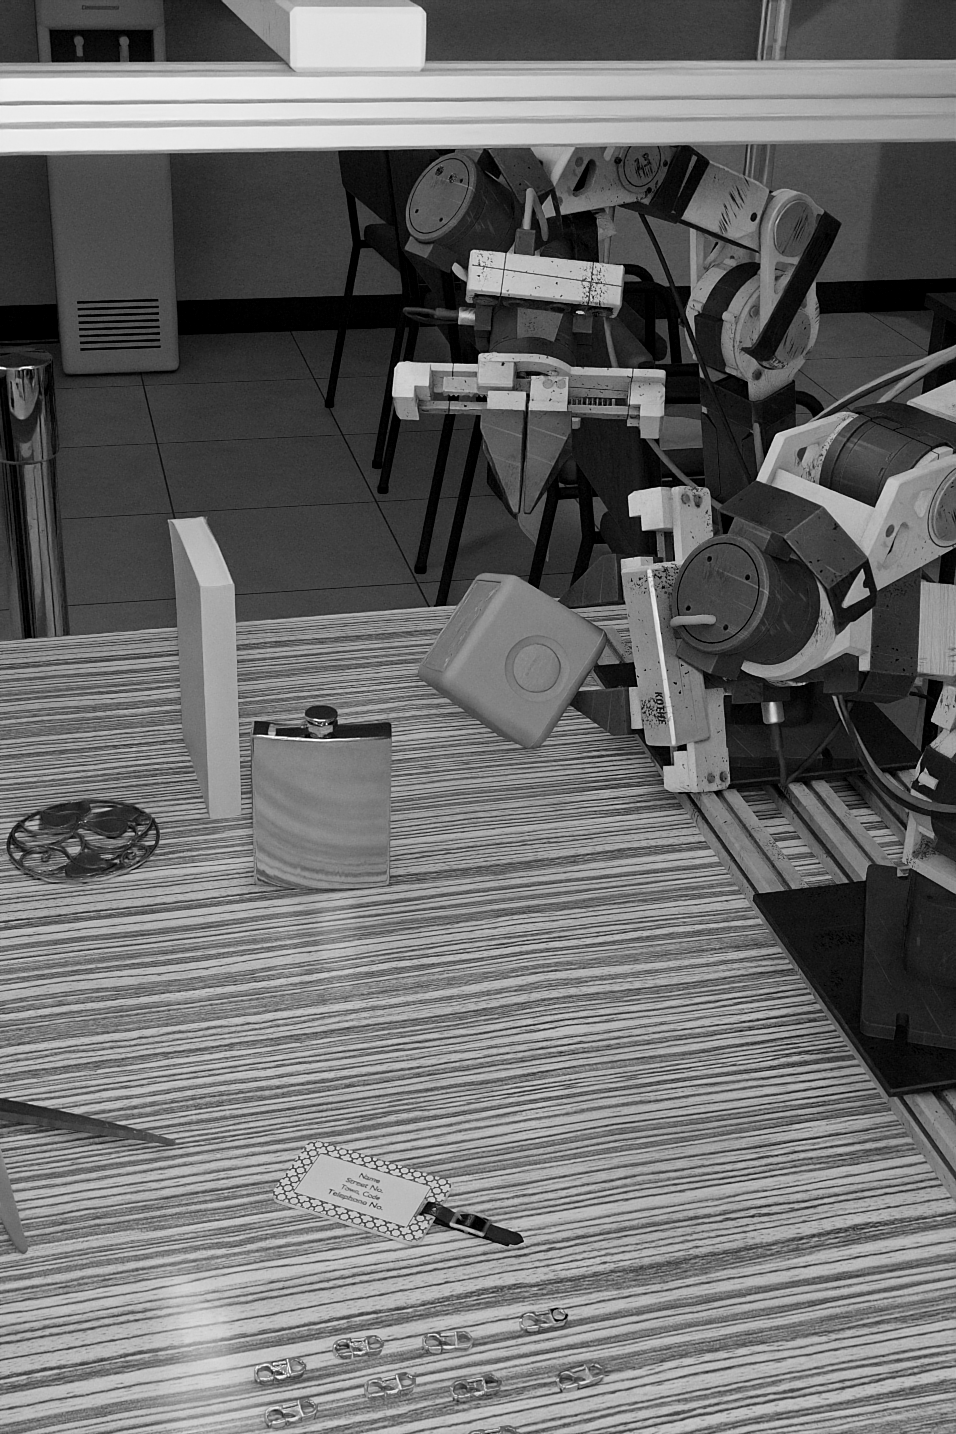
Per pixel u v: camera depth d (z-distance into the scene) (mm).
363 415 4593
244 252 5104
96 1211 968
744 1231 972
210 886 1249
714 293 1231
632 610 894
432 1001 1142
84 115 461
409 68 472
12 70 453
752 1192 999
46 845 1278
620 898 1253
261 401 4664
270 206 5061
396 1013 1130
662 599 881
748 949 1204
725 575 840
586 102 493
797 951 1142
